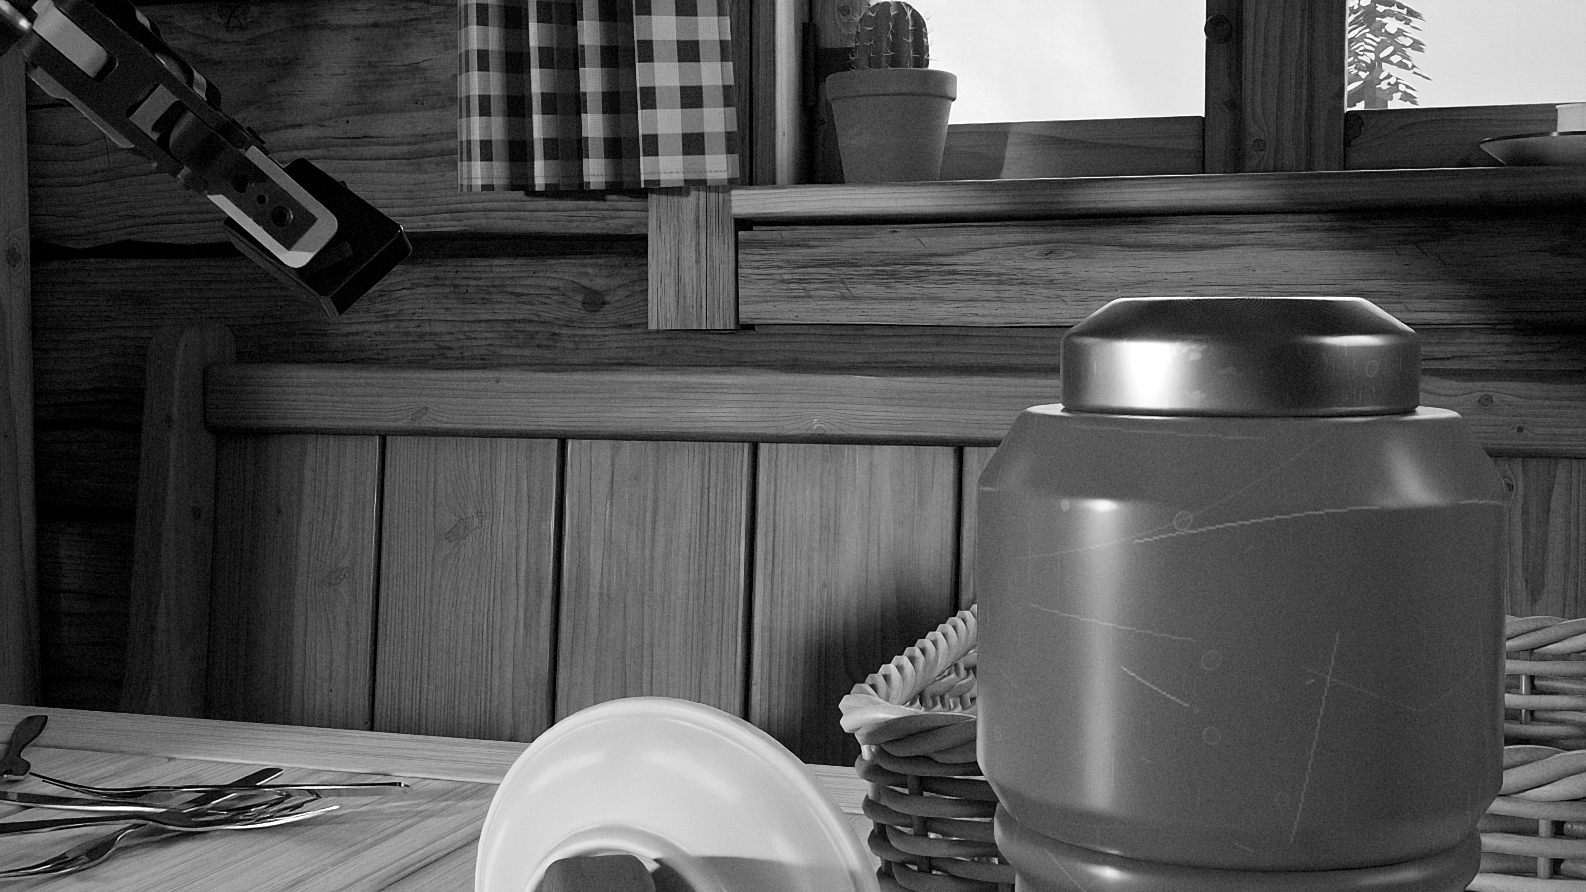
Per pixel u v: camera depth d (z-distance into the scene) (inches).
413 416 55.38
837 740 51.71
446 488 55.79
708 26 50.62
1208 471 7.39
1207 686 7.37
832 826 14.88
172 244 62.61
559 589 54.80
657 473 53.75
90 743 31.40
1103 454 7.64
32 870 23.85
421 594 55.86
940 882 17.44
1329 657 7.31
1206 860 7.50
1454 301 47.77
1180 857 7.53
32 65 22.90
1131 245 50.15
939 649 21.06
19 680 61.38
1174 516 7.37
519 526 55.00
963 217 52.26
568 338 56.26
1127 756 7.52
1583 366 47.64
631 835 14.92
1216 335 7.64
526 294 56.68
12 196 60.70
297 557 57.22
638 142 52.14
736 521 52.94
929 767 17.19
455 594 55.52
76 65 23.27
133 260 61.03
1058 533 7.68
